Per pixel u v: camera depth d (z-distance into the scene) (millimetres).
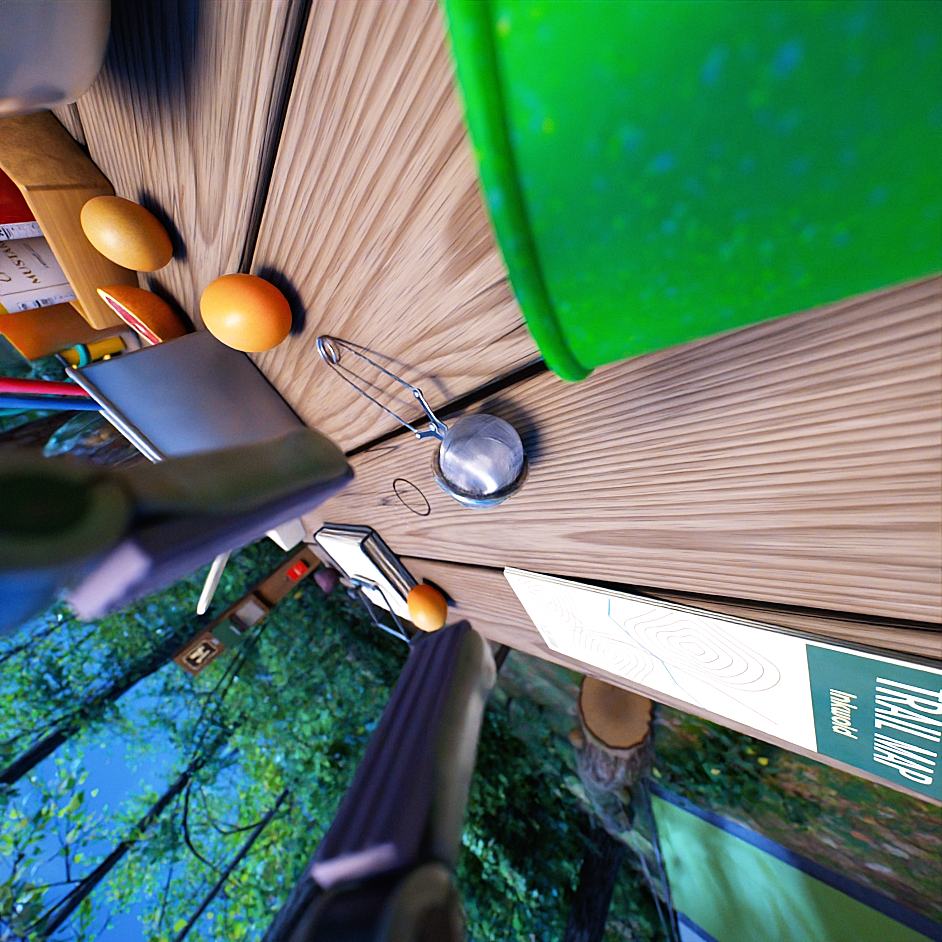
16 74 113
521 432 169
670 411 121
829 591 129
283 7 113
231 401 287
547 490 185
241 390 293
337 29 107
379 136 120
